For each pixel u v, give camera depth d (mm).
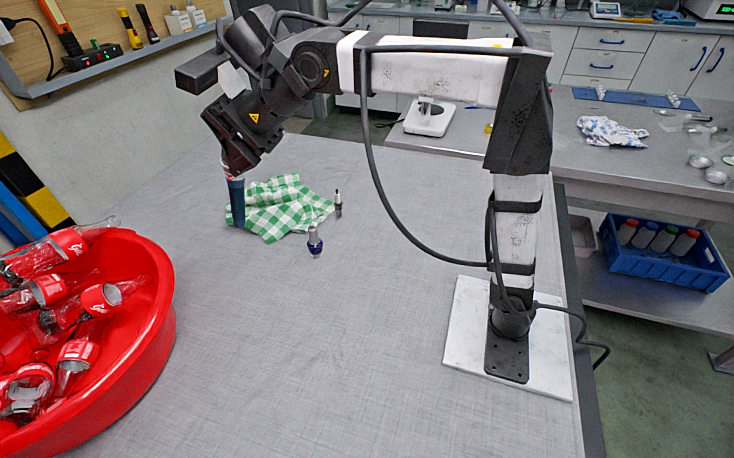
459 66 343
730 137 1187
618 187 1092
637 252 1611
